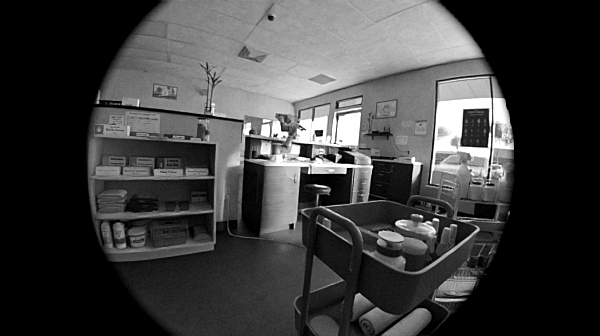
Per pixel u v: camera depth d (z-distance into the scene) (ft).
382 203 2.253
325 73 13.856
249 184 6.985
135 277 3.347
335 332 1.586
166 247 4.320
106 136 3.355
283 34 9.219
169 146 5.138
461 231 1.538
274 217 6.350
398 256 0.998
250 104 20.072
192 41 9.959
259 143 7.821
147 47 10.199
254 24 8.471
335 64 12.235
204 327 2.601
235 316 2.946
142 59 11.850
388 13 6.866
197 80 16.768
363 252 0.997
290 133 6.381
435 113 10.669
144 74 14.224
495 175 2.901
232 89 18.808
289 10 7.357
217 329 2.615
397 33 8.109
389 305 0.863
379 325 1.531
